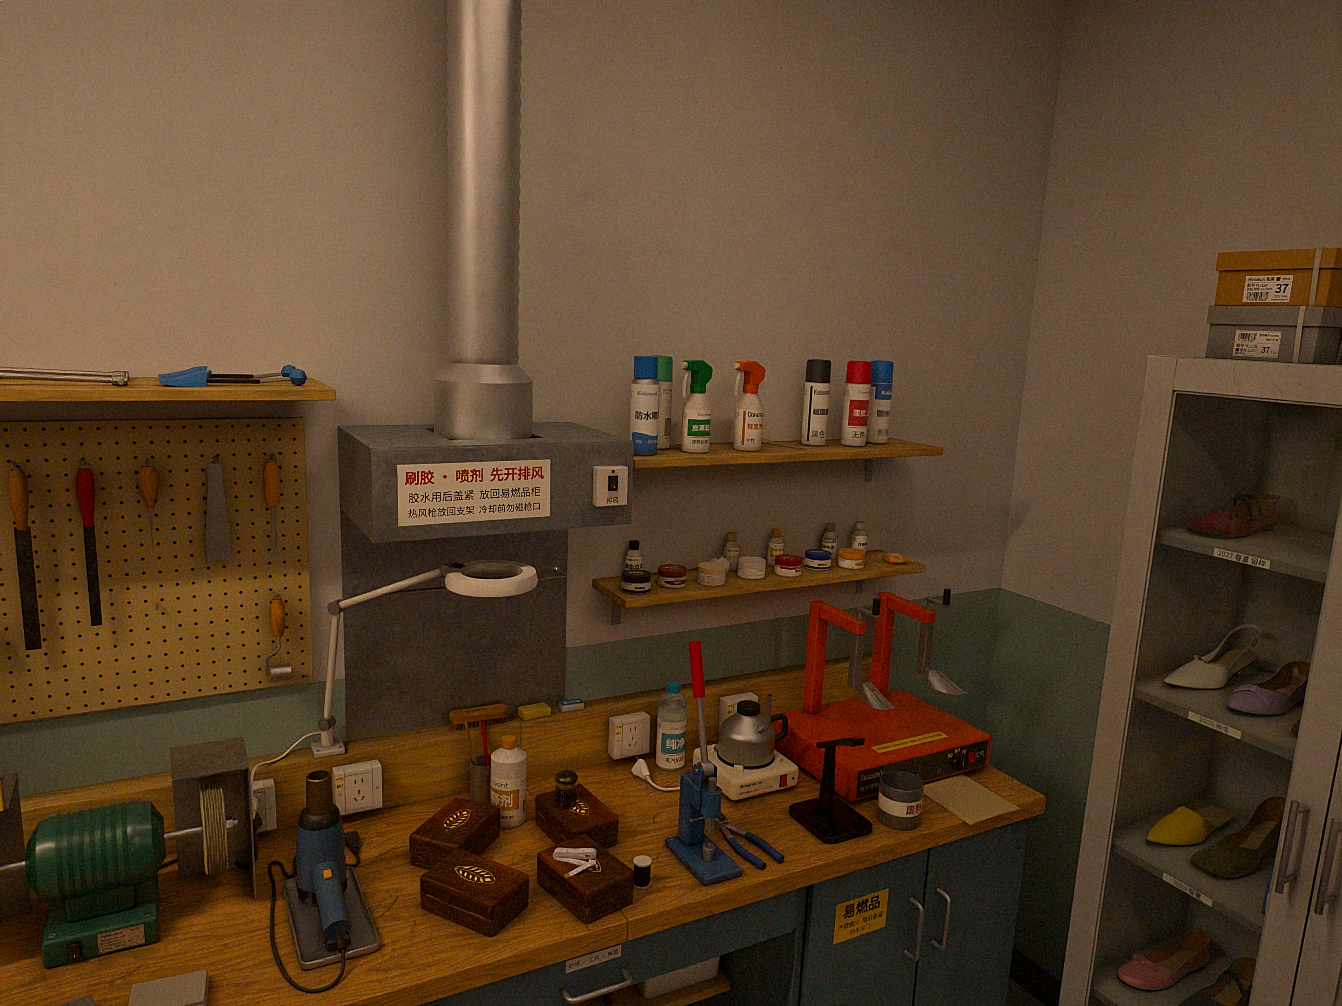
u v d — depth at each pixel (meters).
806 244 2.154
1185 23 2.121
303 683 1.802
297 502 1.716
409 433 1.674
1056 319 2.468
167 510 1.618
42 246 1.479
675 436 2.087
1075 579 2.463
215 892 1.580
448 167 1.605
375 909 1.553
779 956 1.857
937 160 2.288
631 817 1.871
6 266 1.462
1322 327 1.586
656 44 1.894
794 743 2.105
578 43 1.819
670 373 1.963
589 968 1.560
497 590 1.574
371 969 1.412
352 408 1.748
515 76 1.583
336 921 1.436
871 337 2.295
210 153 1.563
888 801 1.865
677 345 2.046
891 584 2.483
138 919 1.434
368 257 1.711
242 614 1.708
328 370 1.716
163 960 1.413
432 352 1.799
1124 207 2.279
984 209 2.389
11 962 1.395
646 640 2.151
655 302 2.001
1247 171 2.022
